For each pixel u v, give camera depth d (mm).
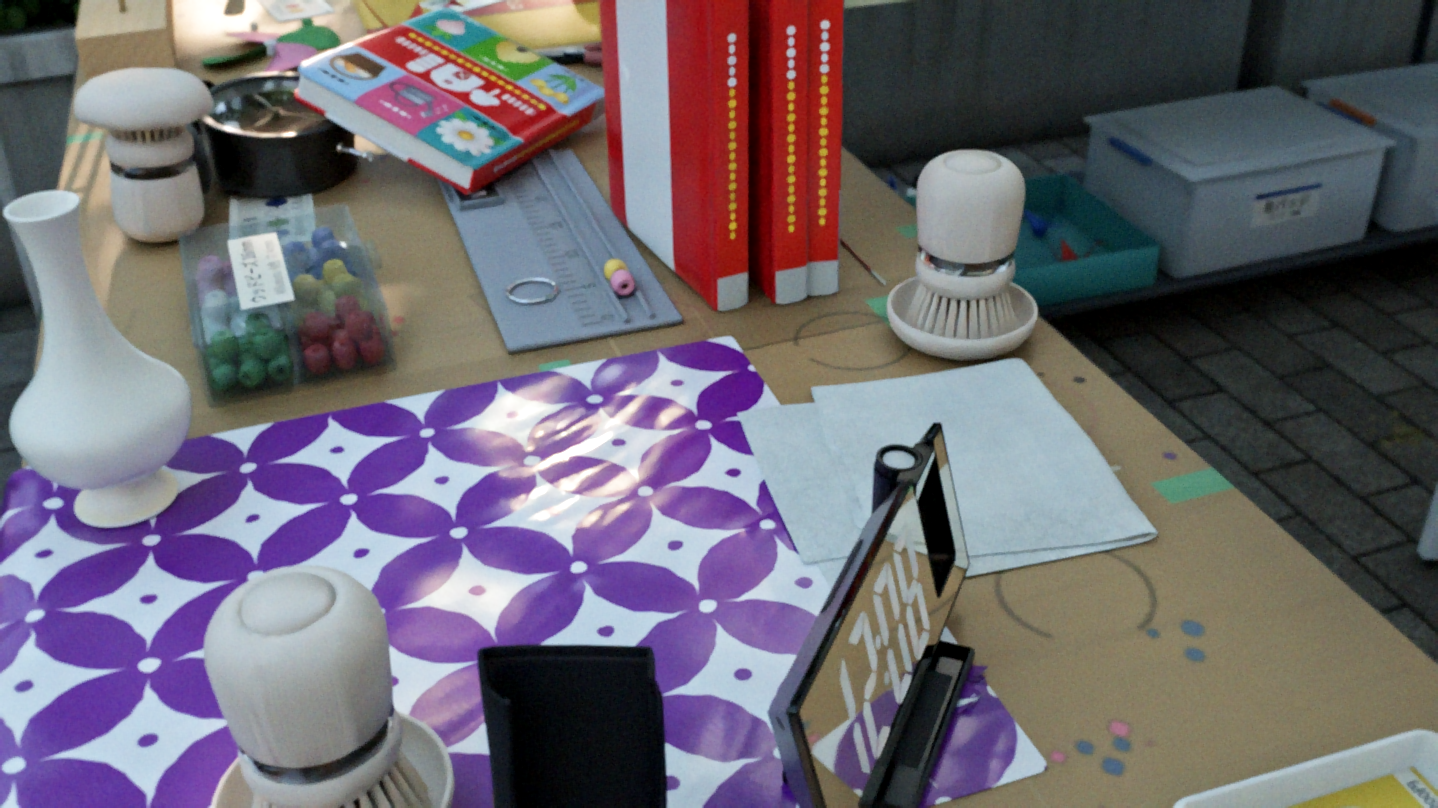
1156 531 675
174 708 588
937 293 816
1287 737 564
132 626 633
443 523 697
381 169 1093
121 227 971
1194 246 2141
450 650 617
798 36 804
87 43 1265
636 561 669
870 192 1037
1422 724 568
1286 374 2155
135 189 951
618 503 709
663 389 802
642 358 833
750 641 619
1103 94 2982
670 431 765
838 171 856
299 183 1043
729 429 765
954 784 546
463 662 611
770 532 686
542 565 667
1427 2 2647
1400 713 573
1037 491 704
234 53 1354
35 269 640
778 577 656
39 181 2337
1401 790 530
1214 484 714
